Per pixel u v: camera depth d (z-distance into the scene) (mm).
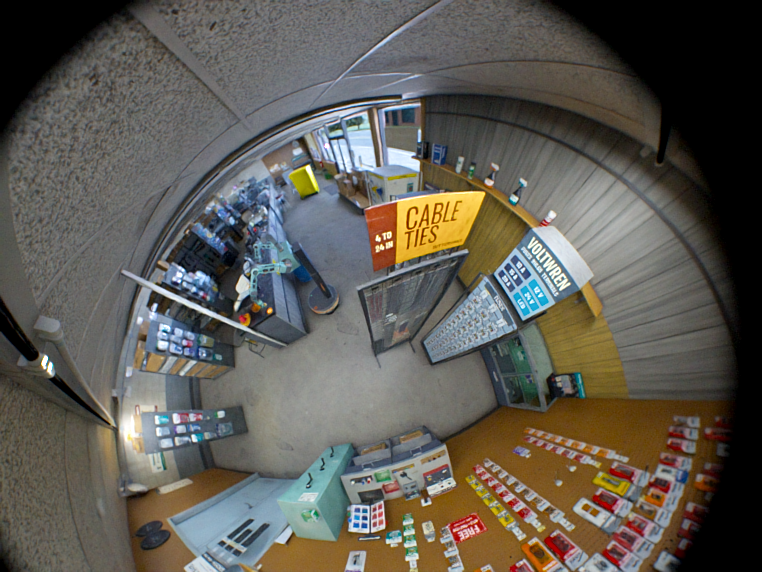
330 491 978
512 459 582
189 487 1316
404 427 1931
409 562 285
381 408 2095
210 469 2438
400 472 1060
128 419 1050
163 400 2137
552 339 665
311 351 2610
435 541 363
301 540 630
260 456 2414
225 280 4333
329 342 2556
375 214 277
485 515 338
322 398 2370
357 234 3016
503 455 701
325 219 3527
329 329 2612
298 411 2426
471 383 1768
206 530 552
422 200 243
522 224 548
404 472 1039
